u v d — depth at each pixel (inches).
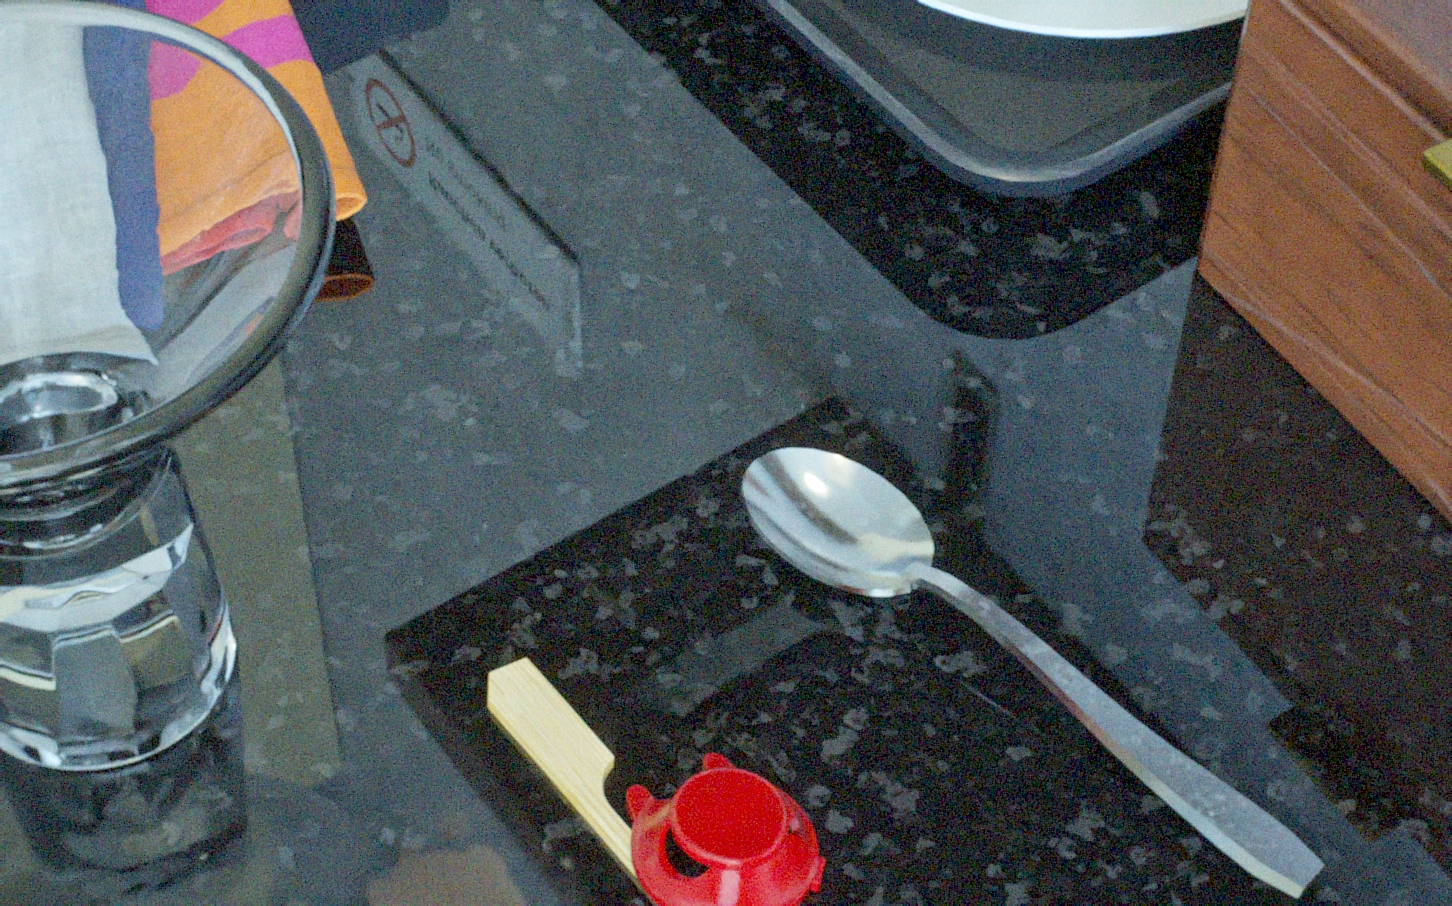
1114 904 20.07
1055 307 23.78
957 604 21.23
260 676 21.16
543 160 24.76
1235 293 23.65
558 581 21.80
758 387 23.12
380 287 23.74
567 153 24.82
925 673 21.32
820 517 22.18
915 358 23.37
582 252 24.06
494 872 20.09
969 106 25.02
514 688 21.00
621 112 25.17
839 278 23.93
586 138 24.95
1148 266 24.11
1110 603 21.79
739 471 22.55
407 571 21.82
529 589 21.74
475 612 21.59
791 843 19.90
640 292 23.77
